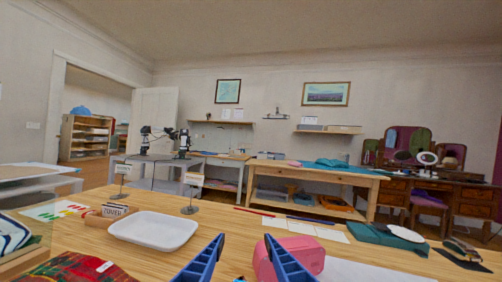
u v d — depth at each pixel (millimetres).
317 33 1603
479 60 1621
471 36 1501
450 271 298
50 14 1425
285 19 1448
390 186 1447
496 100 1587
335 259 309
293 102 2059
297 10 1340
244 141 2196
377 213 1764
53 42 1464
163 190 1477
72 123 3298
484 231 1306
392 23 1410
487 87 1604
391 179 1444
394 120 1791
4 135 1262
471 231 1513
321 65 1982
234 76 2258
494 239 1396
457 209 1333
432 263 316
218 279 248
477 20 1318
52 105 1496
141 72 2401
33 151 1424
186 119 2225
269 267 243
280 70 2103
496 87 1588
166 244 290
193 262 85
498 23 1333
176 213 447
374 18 1369
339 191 1919
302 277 75
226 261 286
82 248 293
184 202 523
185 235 349
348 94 1886
